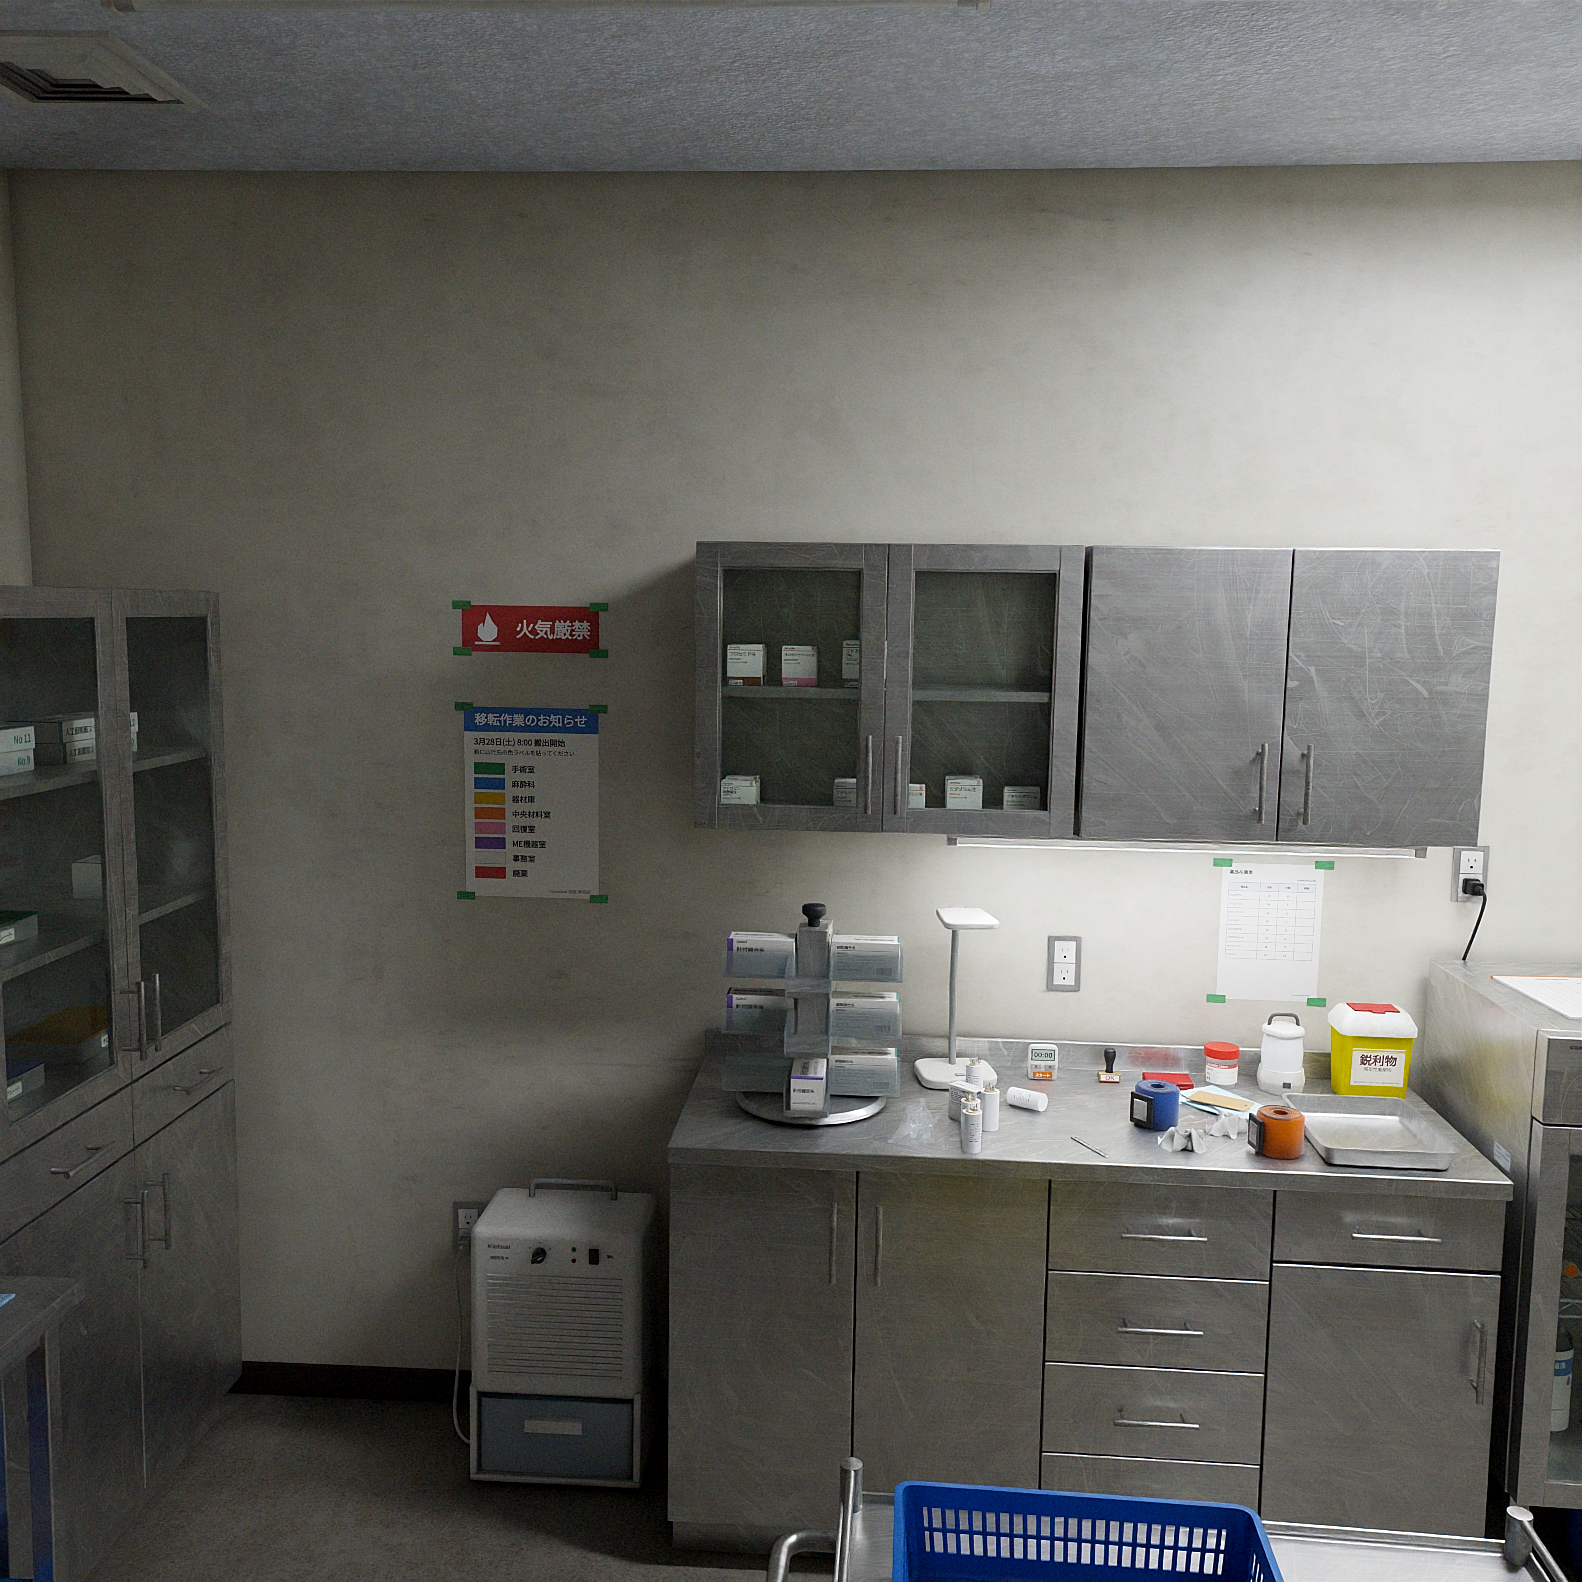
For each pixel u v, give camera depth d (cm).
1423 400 299.2
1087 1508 149.3
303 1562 285.3
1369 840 279.2
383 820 325.5
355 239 310.1
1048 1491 150.0
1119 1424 268.3
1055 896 317.1
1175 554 275.1
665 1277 334.2
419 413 313.7
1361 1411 269.3
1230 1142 276.7
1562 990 283.8
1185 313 300.3
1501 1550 156.6
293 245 311.2
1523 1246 264.1
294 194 309.9
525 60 244.0
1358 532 303.2
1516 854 309.1
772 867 320.6
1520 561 301.8
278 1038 333.6
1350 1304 267.0
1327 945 314.3
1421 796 277.5
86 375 317.7
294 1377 343.1
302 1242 339.3
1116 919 316.7
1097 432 304.4
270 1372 343.3
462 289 309.9
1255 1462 272.0
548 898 325.1
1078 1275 269.9
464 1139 333.5
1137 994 318.5
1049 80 249.5
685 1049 327.1
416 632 319.7
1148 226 298.7
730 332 307.1
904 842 317.9
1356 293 297.5
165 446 318.5
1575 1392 297.3
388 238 309.6
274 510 318.5
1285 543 304.5
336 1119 335.0
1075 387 303.6
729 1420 278.3
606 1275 301.6
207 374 315.9
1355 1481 271.1
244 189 310.5
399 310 311.3
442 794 323.8
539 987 327.8
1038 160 293.4
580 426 311.7
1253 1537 145.5
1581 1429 284.0
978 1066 295.6
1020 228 300.5
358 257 310.6
